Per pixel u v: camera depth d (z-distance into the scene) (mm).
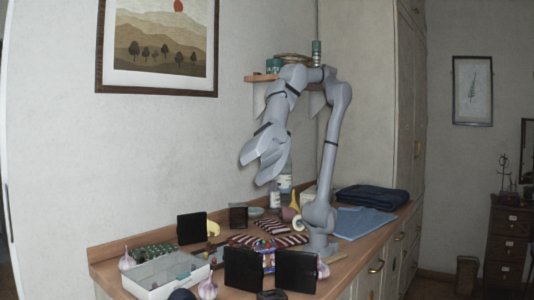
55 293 834
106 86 956
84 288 924
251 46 1572
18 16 697
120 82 1007
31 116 771
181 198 1266
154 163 1155
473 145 2553
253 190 1639
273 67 1462
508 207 1997
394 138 1831
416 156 2261
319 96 2001
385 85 1836
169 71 1170
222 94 1427
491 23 2351
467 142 2587
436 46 2706
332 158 1059
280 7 1757
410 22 2091
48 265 820
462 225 2638
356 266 994
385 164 1865
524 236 1918
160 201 1183
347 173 2019
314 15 2077
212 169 1400
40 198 804
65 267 870
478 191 2537
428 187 2836
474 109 2517
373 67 1874
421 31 2477
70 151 886
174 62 1186
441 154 2746
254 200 1599
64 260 868
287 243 1156
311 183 2068
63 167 868
